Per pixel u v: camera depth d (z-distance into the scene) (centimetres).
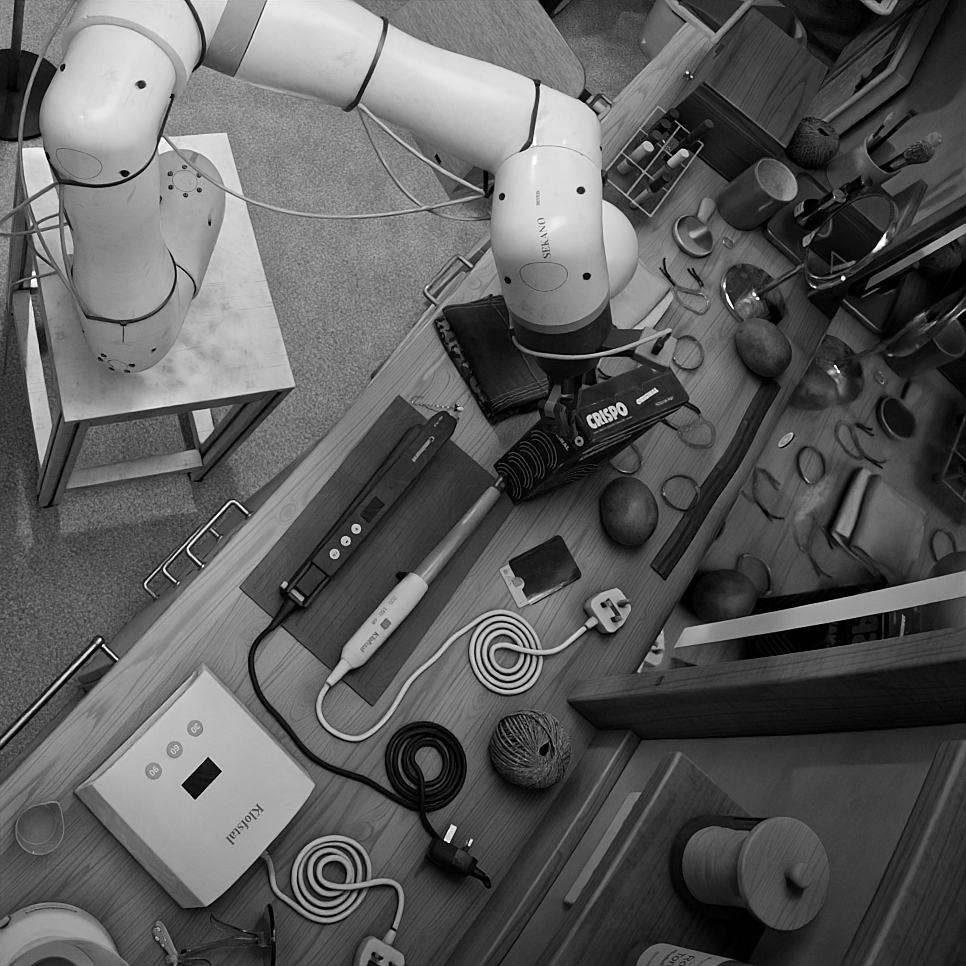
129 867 98.1
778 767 84.8
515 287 92.4
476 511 120.4
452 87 94.3
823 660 79.7
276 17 91.4
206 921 97.1
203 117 236.7
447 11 226.4
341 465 123.4
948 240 123.4
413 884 102.8
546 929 93.5
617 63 276.6
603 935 67.2
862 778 74.3
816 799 77.1
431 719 111.6
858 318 131.1
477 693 114.0
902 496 90.0
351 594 116.2
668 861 70.6
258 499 145.1
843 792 75.0
